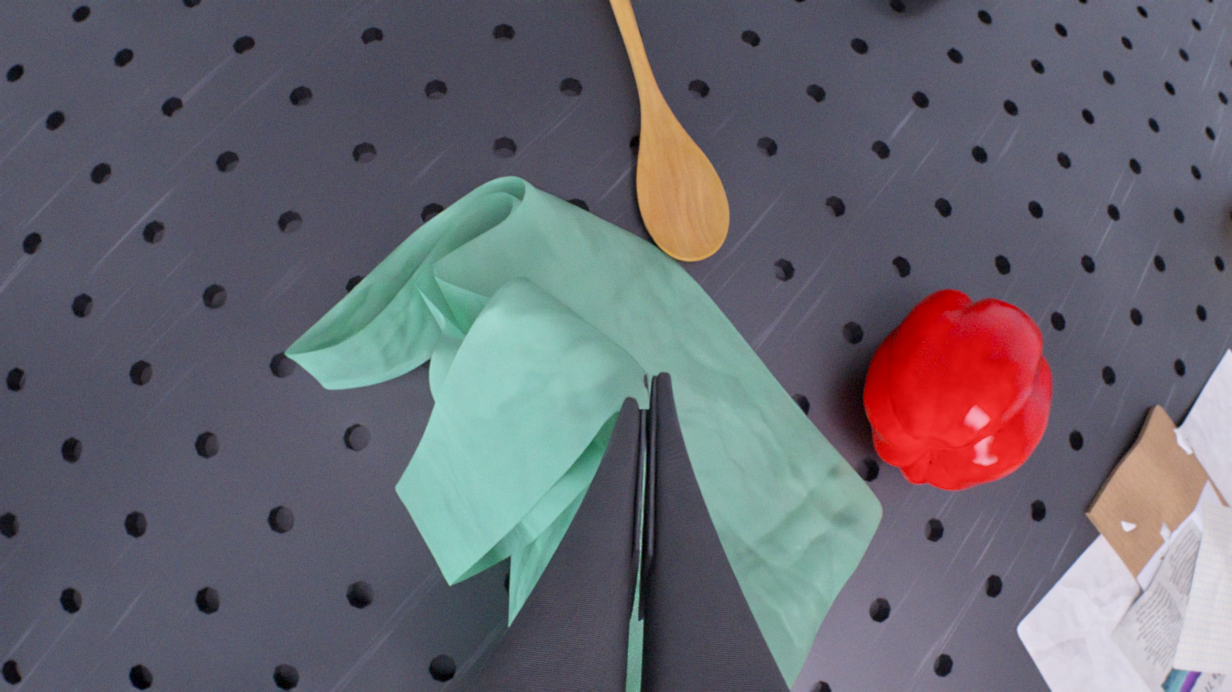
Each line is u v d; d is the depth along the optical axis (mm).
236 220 320
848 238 365
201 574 285
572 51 365
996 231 382
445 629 297
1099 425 366
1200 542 352
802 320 351
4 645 262
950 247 374
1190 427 374
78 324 299
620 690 96
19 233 302
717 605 106
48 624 268
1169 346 387
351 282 328
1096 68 427
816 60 387
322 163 332
